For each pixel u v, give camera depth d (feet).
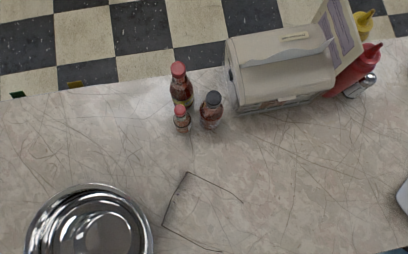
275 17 5.398
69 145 2.337
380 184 2.329
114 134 2.364
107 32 5.257
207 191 2.286
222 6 5.421
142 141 2.357
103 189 1.871
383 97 2.485
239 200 2.277
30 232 1.794
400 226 2.262
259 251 2.203
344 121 2.432
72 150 2.330
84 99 2.420
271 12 5.417
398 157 2.378
